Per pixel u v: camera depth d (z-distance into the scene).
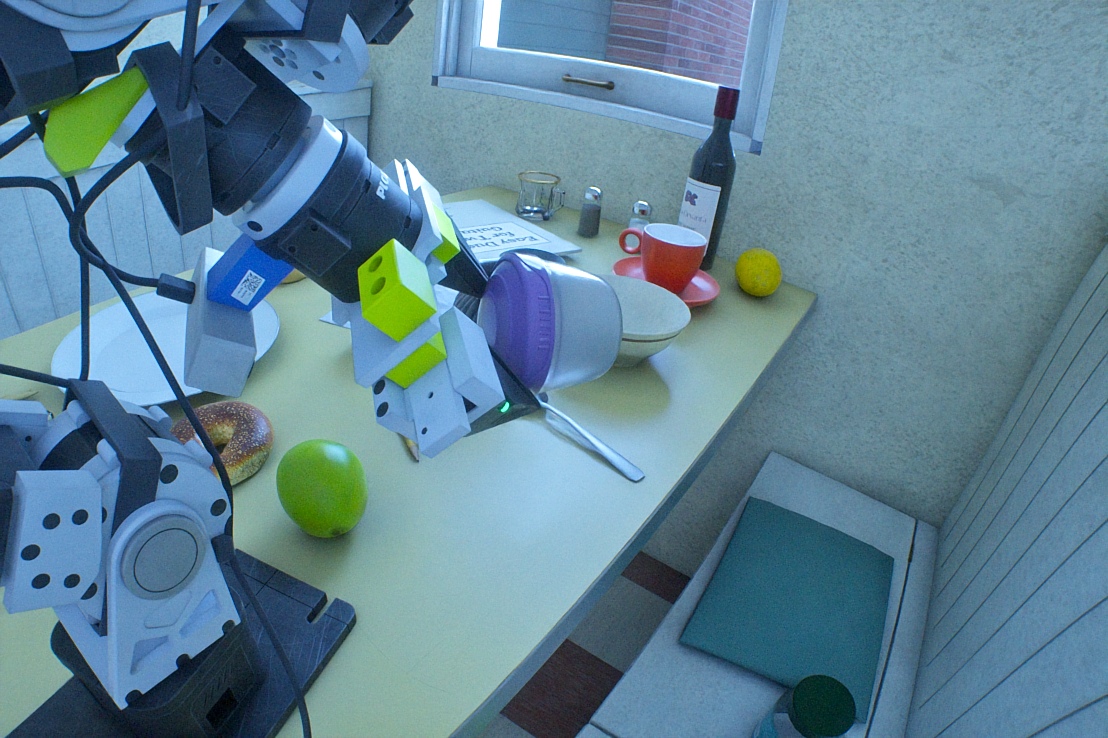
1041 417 0.638
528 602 0.396
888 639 0.728
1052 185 0.660
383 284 0.219
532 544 0.442
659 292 0.714
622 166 1.088
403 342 0.224
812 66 0.808
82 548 0.178
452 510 0.463
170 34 0.940
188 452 0.231
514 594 0.401
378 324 0.217
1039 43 0.615
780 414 1.089
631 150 1.063
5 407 0.193
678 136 0.998
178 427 0.460
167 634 0.226
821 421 1.041
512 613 0.387
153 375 0.554
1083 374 0.560
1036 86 0.631
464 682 0.338
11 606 0.159
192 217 0.198
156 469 0.206
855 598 0.746
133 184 0.981
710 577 0.824
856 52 0.756
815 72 0.809
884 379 0.936
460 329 0.243
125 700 0.218
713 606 0.745
